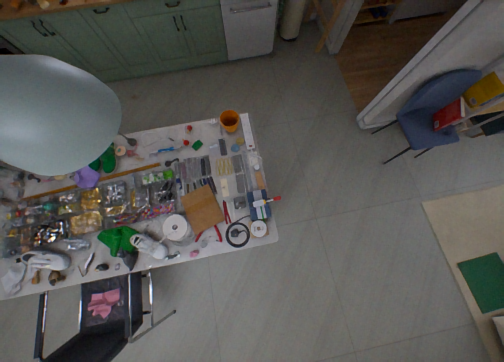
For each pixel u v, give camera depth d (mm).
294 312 1743
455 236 1903
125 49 2089
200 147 1392
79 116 411
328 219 1971
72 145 418
